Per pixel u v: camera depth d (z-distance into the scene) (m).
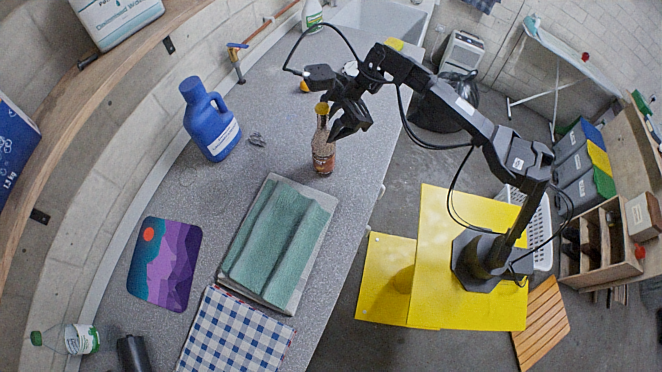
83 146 0.362
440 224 0.688
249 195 0.620
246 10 0.680
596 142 1.278
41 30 0.167
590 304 1.188
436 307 0.589
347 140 0.693
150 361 0.426
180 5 0.302
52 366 0.283
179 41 0.507
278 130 0.708
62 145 0.188
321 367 1.167
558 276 1.322
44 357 0.263
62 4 0.180
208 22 0.564
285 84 0.795
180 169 0.655
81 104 0.205
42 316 0.282
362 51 0.884
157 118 0.556
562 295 1.257
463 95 1.508
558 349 1.085
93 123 0.370
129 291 0.495
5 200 0.142
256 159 0.666
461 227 0.684
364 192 0.625
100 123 0.388
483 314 0.572
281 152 0.675
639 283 1.162
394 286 1.351
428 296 0.602
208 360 0.436
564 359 1.041
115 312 0.468
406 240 1.467
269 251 0.534
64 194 0.339
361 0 1.278
